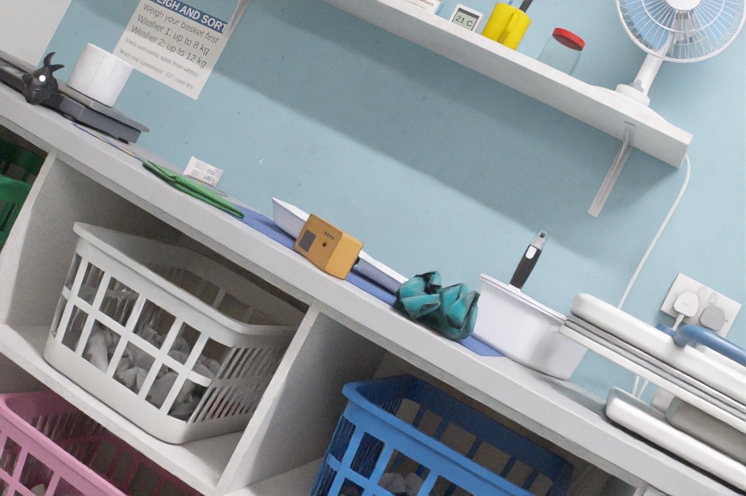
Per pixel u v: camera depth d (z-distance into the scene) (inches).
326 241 56.70
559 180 76.27
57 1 88.53
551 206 76.21
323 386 64.67
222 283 78.72
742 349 50.05
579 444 49.34
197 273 79.17
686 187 73.57
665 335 53.85
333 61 82.42
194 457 59.67
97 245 59.82
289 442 63.74
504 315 64.21
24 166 85.03
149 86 86.89
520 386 50.49
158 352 58.85
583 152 76.01
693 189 73.41
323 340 59.13
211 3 86.21
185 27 86.60
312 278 54.15
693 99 74.15
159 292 58.89
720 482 52.44
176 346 75.18
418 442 53.68
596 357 73.96
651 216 74.06
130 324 59.51
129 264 59.06
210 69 85.41
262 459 59.71
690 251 72.96
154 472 81.80
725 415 52.15
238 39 85.04
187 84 85.84
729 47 73.80
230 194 83.51
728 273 72.00
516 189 77.09
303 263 54.46
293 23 83.82
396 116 80.39
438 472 53.29
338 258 55.53
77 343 63.28
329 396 67.59
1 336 61.84
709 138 73.49
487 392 50.91
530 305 62.98
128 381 61.42
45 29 88.99
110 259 60.04
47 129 59.96
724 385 52.31
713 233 72.64
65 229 66.50
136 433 58.25
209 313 57.28
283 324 76.91
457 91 79.27
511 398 50.54
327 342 60.19
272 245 55.31
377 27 81.73
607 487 68.89
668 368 53.39
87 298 73.89
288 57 83.56
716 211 72.76
